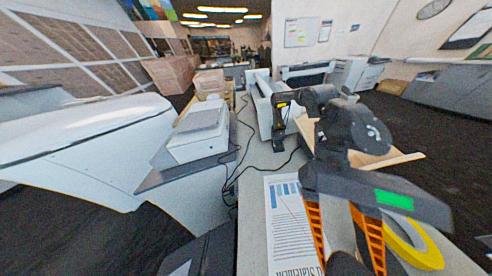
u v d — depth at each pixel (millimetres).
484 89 2027
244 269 388
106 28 2944
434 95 2335
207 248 570
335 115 183
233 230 598
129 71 3100
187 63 4771
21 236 1304
